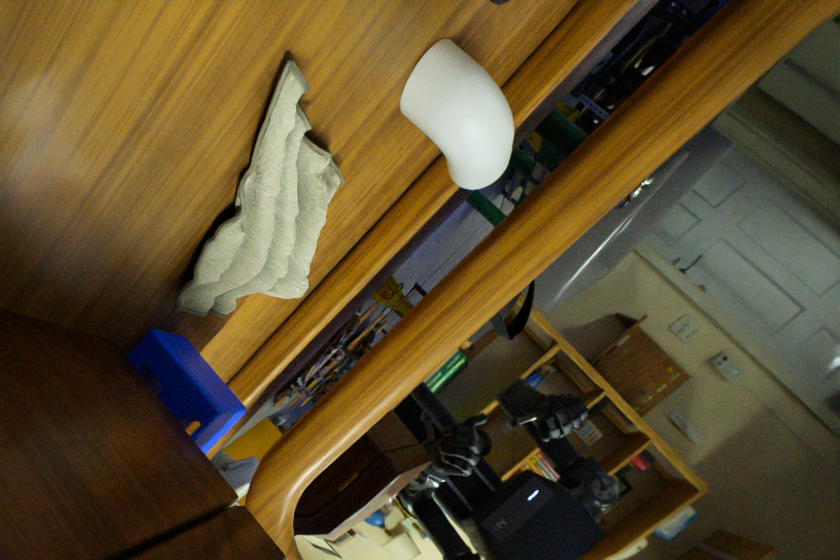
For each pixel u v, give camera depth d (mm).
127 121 116
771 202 213
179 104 122
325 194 177
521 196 735
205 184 152
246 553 140
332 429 273
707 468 231
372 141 203
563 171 228
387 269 292
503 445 255
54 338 145
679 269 224
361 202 243
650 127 215
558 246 232
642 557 244
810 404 218
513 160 669
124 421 141
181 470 147
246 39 122
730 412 226
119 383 158
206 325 231
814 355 216
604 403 239
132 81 109
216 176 153
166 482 134
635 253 227
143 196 138
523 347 246
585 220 227
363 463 277
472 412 257
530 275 237
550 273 238
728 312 221
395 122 205
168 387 192
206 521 138
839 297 211
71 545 88
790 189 211
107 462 118
